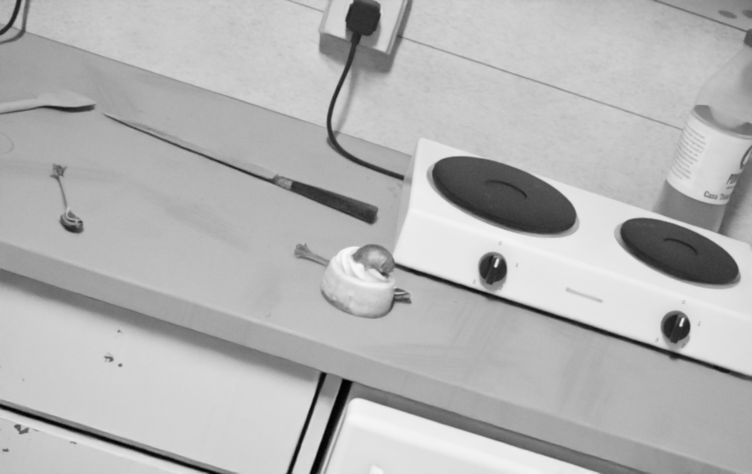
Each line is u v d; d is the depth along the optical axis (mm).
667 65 2459
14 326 2018
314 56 2481
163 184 2200
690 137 2398
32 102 2265
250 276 2059
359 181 2393
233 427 2050
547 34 2452
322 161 2413
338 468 1996
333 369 1990
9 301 2006
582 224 2290
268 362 2017
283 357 1988
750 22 2440
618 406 2059
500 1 2438
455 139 2514
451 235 2174
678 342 2203
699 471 2013
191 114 2416
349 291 2045
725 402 2153
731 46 2444
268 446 2057
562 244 2214
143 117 2358
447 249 2178
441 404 1999
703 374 2202
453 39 2461
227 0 2458
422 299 2144
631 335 2201
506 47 2461
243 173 2301
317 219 2249
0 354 2032
